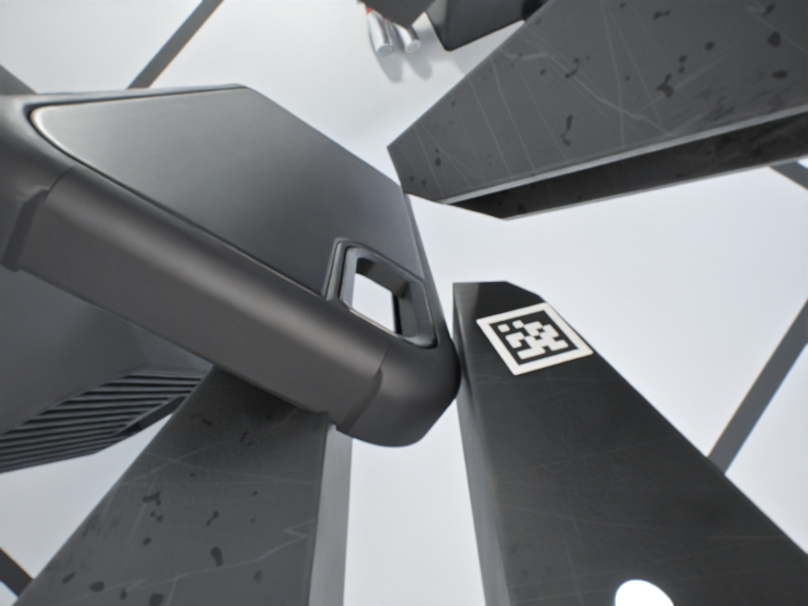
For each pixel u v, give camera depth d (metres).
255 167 0.108
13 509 0.367
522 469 0.065
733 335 0.364
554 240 0.381
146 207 0.066
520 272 0.378
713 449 0.351
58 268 0.065
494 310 0.090
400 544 0.351
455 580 0.345
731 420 0.354
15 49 0.429
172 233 0.066
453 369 0.082
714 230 0.377
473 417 0.075
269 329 0.069
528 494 0.062
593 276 0.375
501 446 0.068
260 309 0.068
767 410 0.354
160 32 0.426
